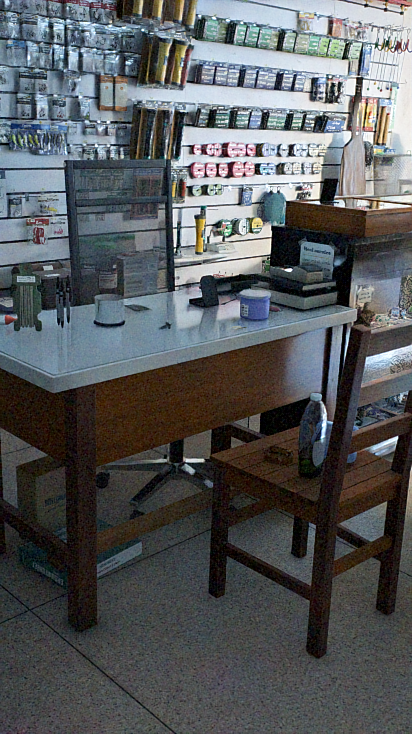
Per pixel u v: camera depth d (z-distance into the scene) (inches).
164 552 100.04
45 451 82.85
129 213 113.36
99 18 142.92
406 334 74.93
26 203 143.18
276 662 80.40
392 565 86.89
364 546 83.82
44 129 140.49
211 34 160.00
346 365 71.30
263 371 95.44
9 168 139.68
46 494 98.71
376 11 199.50
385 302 138.66
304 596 81.18
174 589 92.23
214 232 178.47
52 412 80.32
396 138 220.46
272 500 81.76
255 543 103.05
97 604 88.81
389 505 85.71
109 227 111.28
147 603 89.36
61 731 70.27
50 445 81.85
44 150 141.45
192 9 154.40
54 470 98.77
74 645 81.77
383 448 123.97
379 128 210.82
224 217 179.53
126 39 147.76
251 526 107.36
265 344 94.44
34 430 83.74
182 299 106.85
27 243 145.35
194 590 92.19
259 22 172.38
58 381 73.38
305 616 88.13
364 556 83.23
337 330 103.29
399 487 84.24
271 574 84.04
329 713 73.69
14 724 70.86
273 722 72.31
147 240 116.47
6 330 88.09
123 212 112.58
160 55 148.46
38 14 135.85
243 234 180.45
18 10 132.04
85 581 82.37
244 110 171.15
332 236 106.56
